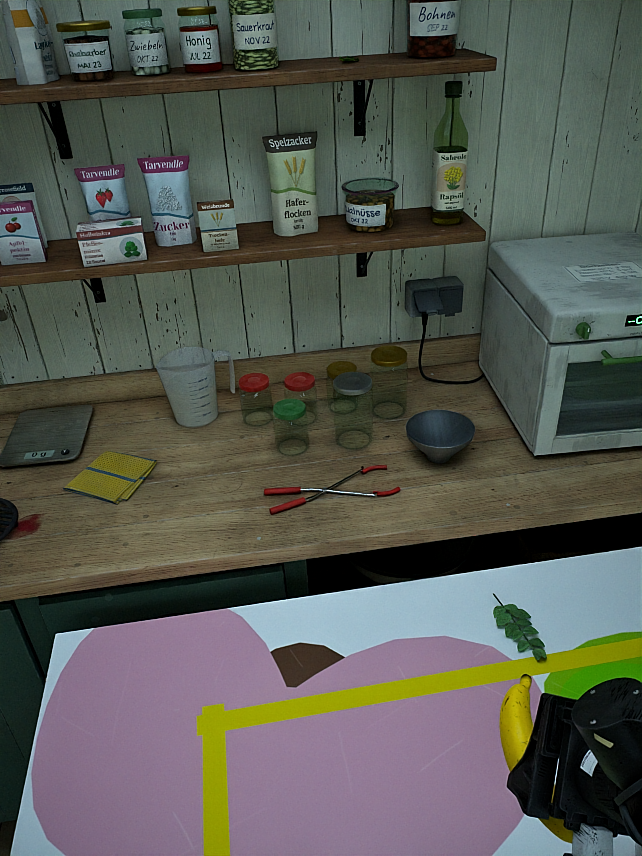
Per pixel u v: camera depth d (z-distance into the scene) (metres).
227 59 1.355
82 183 1.355
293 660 1.152
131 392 1.690
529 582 1.272
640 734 0.473
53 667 1.161
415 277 1.664
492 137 1.512
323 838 0.916
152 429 1.588
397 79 1.420
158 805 0.962
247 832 0.927
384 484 1.385
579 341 1.292
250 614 1.238
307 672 1.132
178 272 1.571
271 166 1.376
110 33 1.303
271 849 0.907
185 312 1.625
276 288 1.626
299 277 1.620
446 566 1.557
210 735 1.046
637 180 1.615
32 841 0.929
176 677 1.134
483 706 1.067
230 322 1.655
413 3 1.240
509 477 1.387
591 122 1.526
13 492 1.416
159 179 1.356
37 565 1.237
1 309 1.556
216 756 1.017
